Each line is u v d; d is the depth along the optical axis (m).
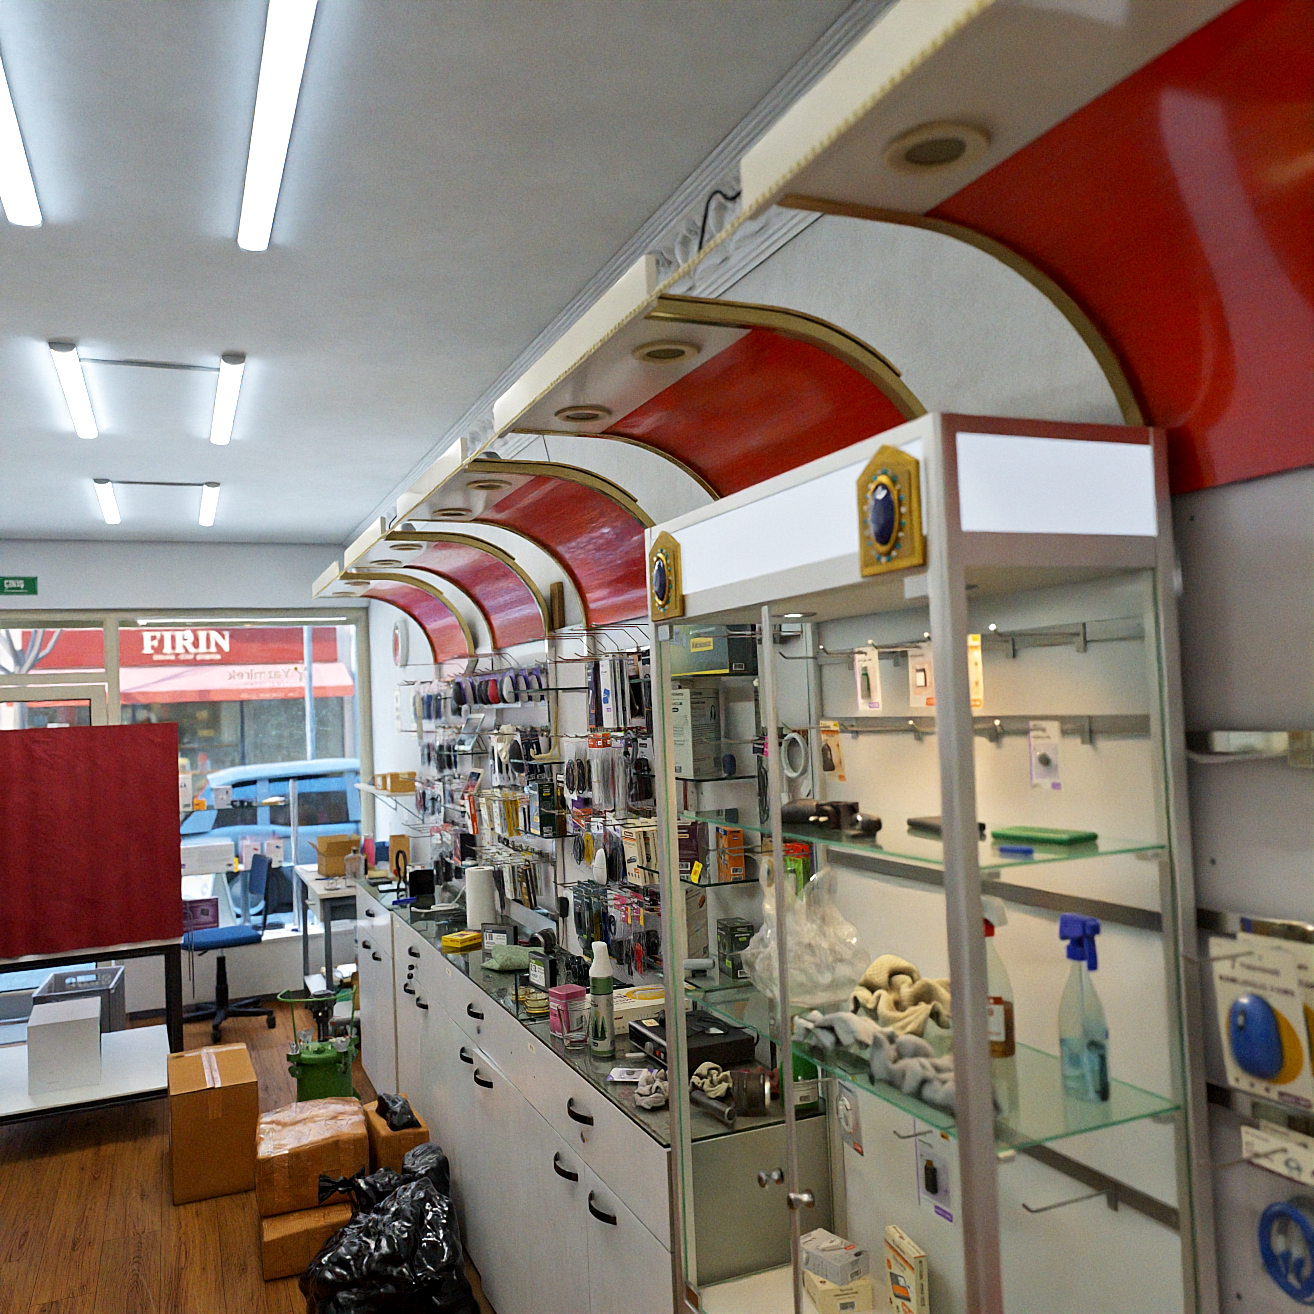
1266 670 1.453
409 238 2.888
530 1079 3.036
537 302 3.384
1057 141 1.263
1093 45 1.071
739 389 2.162
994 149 1.269
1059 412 1.806
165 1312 3.546
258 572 7.758
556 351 2.095
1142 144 1.251
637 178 2.611
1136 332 1.515
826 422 2.142
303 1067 4.975
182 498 6.119
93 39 1.995
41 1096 4.960
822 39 2.080
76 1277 3.795
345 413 4.536
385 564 4.552
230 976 7.261
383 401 4.386
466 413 4.597
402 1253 3.291
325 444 5.040
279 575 7.811
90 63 2.067
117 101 2.197
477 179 2.583
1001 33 1.045
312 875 6.759
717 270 2.849
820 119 1.243
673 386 2.183
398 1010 4.884
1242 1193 1.506
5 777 4.803
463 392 4.308
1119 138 1.248
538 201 2.708
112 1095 4.943
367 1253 3.309
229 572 7.685
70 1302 3.632
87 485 5.687
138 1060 5.430
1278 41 1.070
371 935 5.439
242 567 7.719
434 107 2.267
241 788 10.929
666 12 1.987
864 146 1.250
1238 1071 1.410
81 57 2.047
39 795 4.860
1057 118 1.206
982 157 1.287
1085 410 1.755
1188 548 1.560
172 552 7.551
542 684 4.290
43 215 2.671
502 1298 3.331
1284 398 1.388
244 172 2.503
